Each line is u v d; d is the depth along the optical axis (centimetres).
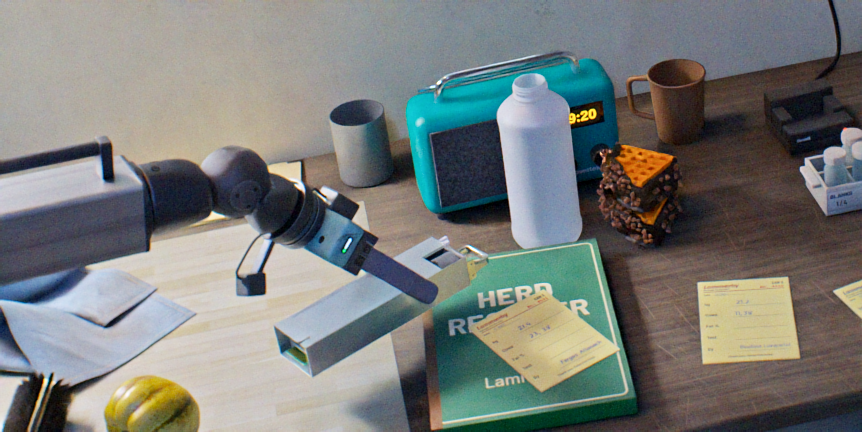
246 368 188.3
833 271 194.5
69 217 157.1
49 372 187.5
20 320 189.6
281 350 181.1
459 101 207.2
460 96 208.3
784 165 215.8
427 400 180.6
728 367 180.8
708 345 184.3
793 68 238.3
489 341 185.0
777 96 221.4
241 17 218.4
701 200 210.3
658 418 174.6
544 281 194.3
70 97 217.9
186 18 216.8
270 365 188.4
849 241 199.5
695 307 190.8
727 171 215.8
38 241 156.3
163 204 162.4
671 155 205.1
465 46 227.4
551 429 174.6
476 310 190.5
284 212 170.3
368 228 211.5
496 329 186.8
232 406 182.6
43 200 156.5
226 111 223.7
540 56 208.6
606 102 209.5
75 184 159.7
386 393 182.1
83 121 219.7
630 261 200.0
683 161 218.9
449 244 206.8
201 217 165.4
